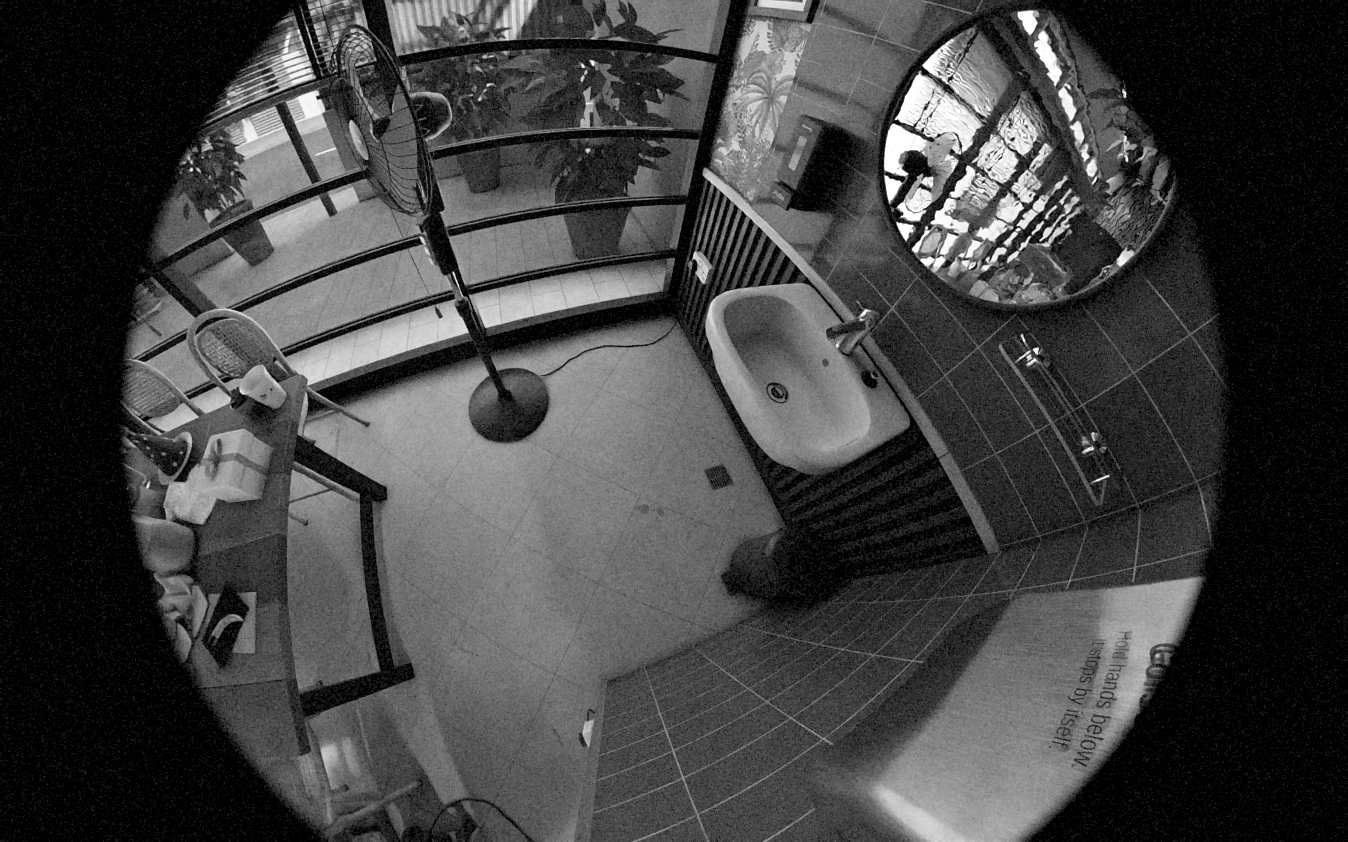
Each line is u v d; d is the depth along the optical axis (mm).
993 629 165
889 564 847
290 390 545
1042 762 57
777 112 743
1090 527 314
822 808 129
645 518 1309
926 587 586
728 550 1294
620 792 323
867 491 882
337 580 891
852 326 641
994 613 185
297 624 741
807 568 925
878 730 154
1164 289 171
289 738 221
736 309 799
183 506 313
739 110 870
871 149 539
